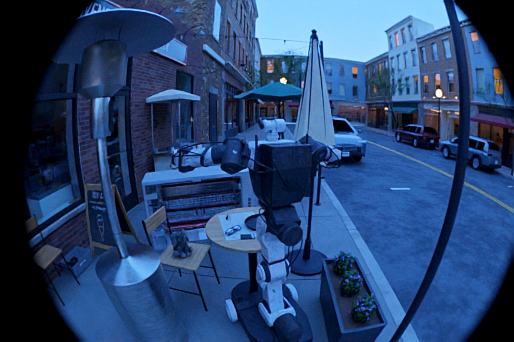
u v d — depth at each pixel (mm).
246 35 17123
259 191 1149
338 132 8318
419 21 16716
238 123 17350
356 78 34189
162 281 1160
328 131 1980
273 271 1314
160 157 4269
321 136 1924
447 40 12611
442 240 766
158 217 1759
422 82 18445
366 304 1145
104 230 2108
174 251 1701
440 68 14802
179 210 2882
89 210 2107
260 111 37027
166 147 4617
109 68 755
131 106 3435
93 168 2535
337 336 1152
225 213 1942
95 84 727
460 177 680
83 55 668
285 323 1244
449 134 15554
